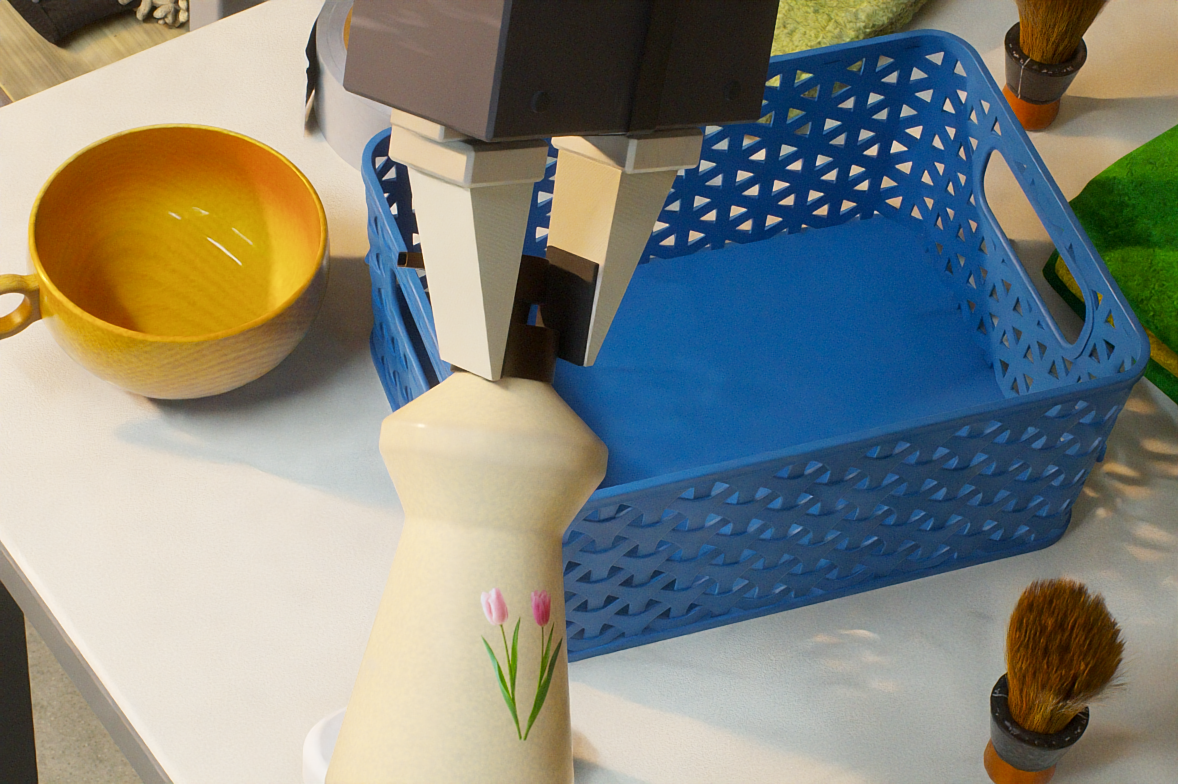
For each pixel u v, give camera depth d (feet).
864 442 3.733
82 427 4.097
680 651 3.956
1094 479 4.209
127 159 4.182
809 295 4.349
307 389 4.176
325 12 4.443
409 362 3.968
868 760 3.876
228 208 4.246
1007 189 4.552
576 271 2.946
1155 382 4.310
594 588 3.800
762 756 3.864
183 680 3.854
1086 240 3.977
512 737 2.838
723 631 3.983
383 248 3.945
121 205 4.221
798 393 4.230
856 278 4.379
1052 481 4.170
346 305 4.280
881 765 3.873
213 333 3.928
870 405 4.228
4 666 5.143
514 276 2.841
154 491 4.040
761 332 4.296
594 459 2.893
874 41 4.181
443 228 2.812
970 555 4.077
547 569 2.894
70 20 6.042
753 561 3.887
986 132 4.187
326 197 4.409
